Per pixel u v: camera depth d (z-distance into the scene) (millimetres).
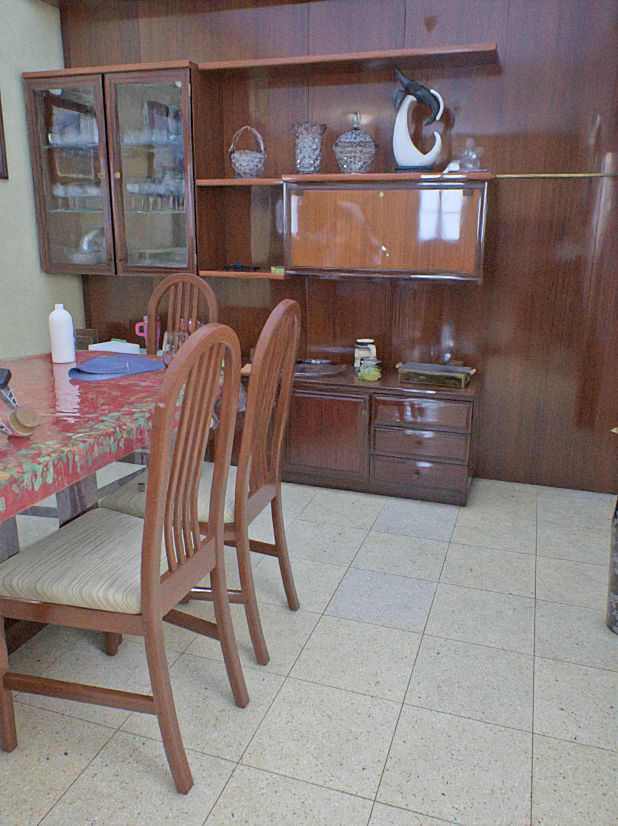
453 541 2705
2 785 1513
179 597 1507
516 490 3236
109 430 1571
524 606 2247
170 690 1470
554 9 2767
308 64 2918
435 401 2905
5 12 3145
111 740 1648
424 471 3010
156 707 1457
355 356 3251
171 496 1425
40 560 1547
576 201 2923
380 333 3354
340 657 1973
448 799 1488
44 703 1772
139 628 1424
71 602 1437
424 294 3235
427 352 3303
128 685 1844
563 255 2995
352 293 3347
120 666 1923
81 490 2103
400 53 2762
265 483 1996
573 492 3217
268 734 1672
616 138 2815
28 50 3294
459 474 2961
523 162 2950
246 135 3312
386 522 2871
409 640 2057
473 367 3250
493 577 2431
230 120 3318
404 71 3009
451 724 1712
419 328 3285
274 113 3241
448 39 2920
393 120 3077
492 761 1595
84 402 1818
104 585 1450
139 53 3378
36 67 3353
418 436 2976
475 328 3200
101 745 1632
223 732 1677
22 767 1563
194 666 1926
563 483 3256
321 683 1860
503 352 3187
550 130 2885
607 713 1757
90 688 1506
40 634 2068
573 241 2968
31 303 3492
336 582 2386
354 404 3039
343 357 3448
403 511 2983
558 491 3227
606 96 2788
